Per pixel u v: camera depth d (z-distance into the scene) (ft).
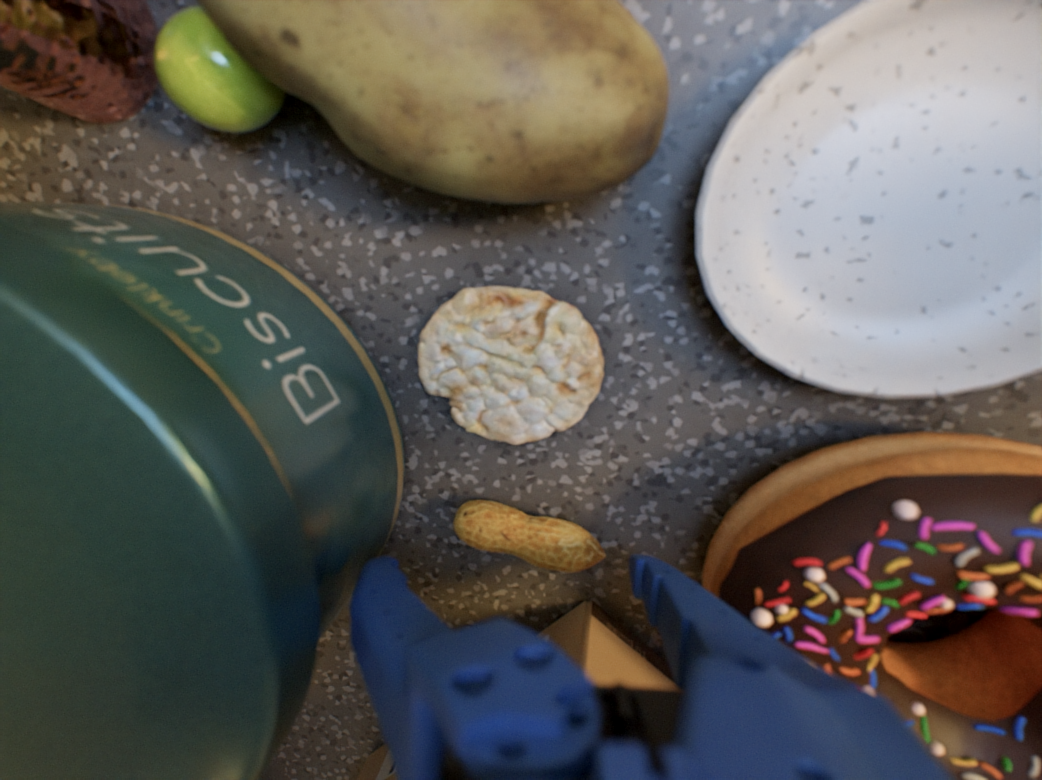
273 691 0.368
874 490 0.439
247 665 0.357
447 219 0.540
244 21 0.381
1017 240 0.459
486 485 0.623
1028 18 0.408
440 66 0.364
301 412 0.453
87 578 0.344
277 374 0.449
